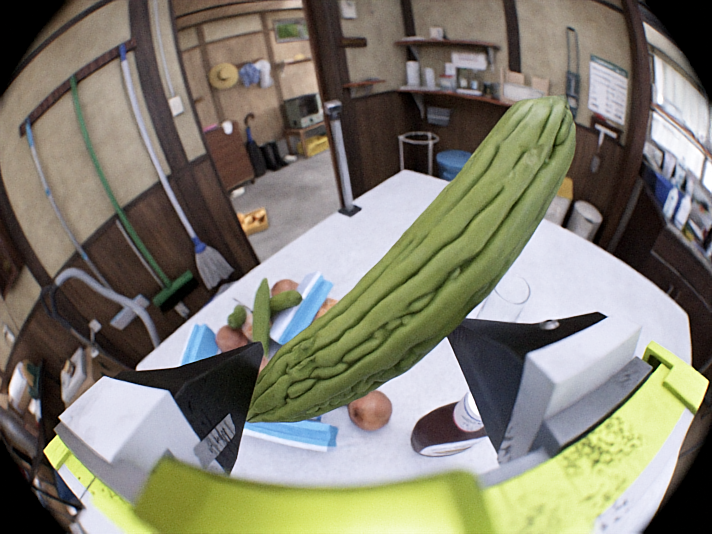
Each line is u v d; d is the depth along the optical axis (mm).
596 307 428
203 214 1149
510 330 60
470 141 1848
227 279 1435
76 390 523
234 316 441
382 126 1855
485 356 61
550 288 506
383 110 1775
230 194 2928
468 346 75
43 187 362
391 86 1702
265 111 2939
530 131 52
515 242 61
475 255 62
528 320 462
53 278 522
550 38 743
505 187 57
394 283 70
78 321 689
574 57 712
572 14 435
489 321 76
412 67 1582
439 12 1144
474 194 61
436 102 1816
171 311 1193
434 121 1891
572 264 542
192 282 1250
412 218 776
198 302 1326
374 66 1480
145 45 461
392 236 725
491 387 57
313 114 3116
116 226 788
